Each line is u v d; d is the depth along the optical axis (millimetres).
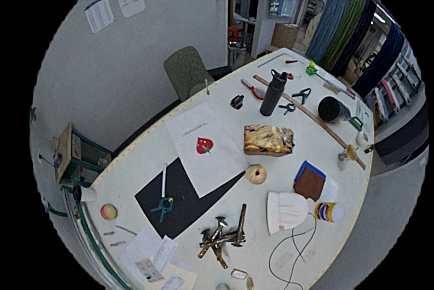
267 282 244
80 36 276
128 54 759
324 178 445
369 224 507
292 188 444
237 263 301
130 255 259
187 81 1170
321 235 330
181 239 342
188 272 267
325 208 334
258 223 382
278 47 2264
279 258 303
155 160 491
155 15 675
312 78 814
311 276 223
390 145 1005
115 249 252
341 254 532
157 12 664
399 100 730
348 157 426
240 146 534
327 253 275
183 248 323
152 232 340
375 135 1229
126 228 326
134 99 1117
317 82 794
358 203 370
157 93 1322
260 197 431
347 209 368
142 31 707
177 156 505
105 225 303
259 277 262
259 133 411
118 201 380
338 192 417
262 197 431
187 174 465
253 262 301
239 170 478
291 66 874
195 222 380
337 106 482
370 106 1432
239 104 619
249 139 417
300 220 330
